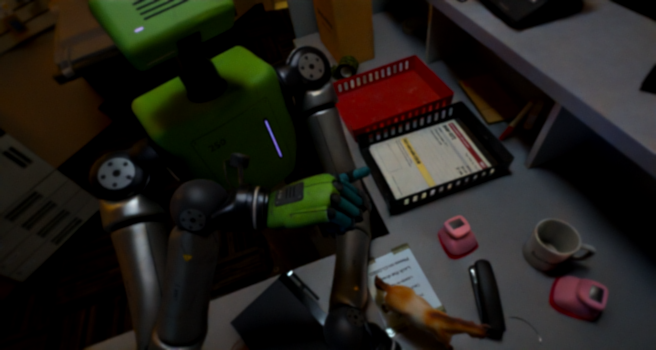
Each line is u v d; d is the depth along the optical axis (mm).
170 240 412
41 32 2137
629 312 626
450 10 913
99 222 2193
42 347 1715
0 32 1970
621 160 779
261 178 779
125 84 1571
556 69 674
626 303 636
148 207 591
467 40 1181
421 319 565
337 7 1073
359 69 1247
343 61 1166
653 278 656
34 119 2252
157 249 582
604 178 811
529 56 713
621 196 775
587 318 625
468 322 520
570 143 826
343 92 1153
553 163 859
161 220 623
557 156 858
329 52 1352
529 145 907
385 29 1401
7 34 1999
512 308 660
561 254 621
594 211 761
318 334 636
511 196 817
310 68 727
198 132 604
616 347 595
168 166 619
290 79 706
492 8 844
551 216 769
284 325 653
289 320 659
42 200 1876
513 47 741
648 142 532
